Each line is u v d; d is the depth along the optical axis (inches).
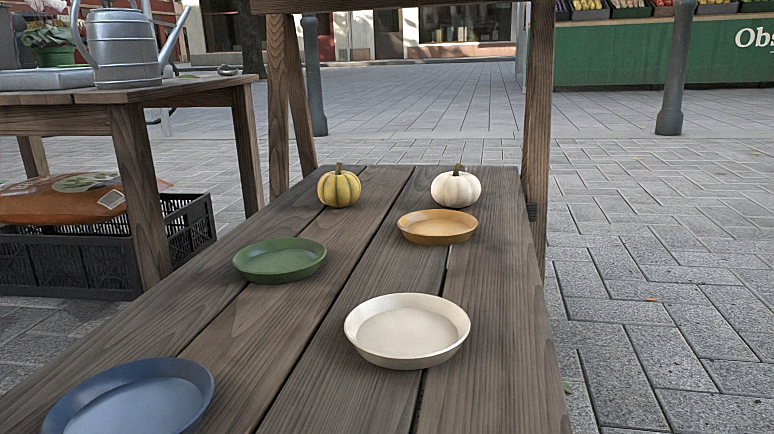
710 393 34.60
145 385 19.56
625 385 35.44
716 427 31.31
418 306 24.49
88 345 22.88
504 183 46.49
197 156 120.66
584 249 58.65
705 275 51.07
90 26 40.27
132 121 40.26
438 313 23.96
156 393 19.08
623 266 53.78
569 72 228.41
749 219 66.17
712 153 103.23
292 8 45.94
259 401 18.78
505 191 43.99
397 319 23.58
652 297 47.16
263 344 22.43
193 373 19.69
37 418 18.35
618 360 38.23
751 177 85.38
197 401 18.55
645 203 74.00
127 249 48.36
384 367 20.49
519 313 24.16
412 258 30.88
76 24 39.00
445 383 19.37
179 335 23.41
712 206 71.76
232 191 88.95
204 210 61.92
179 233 56.24
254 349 22.08
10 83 44.19
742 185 80.73
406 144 125.32
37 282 51.74
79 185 53.02
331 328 23.50
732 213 68.38
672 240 60.17
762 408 32.75
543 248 43.65
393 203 42.87
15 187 53.77
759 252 56.03
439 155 111.57
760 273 51.09
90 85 46.39
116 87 41.64
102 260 49.57
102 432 17.20
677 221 66.83
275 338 22.86
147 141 42.09
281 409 18.32
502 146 118.31
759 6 207.80
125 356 21.93
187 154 123.66
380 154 114.95
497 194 43.21
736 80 216.57
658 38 217.32
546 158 42.86
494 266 29.33
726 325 42.25
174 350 22.24
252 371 20.56
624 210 71.35
